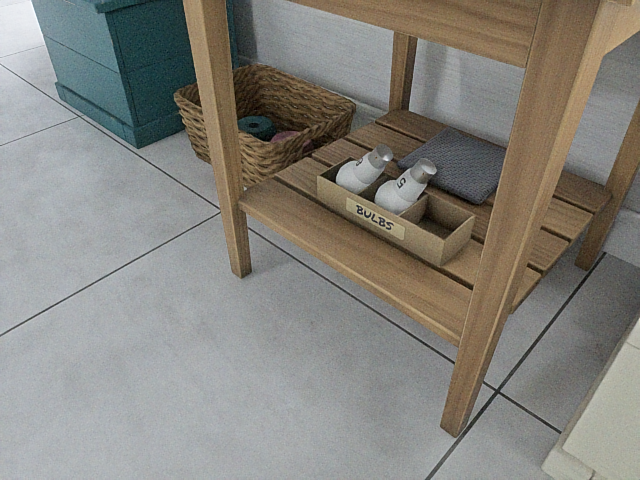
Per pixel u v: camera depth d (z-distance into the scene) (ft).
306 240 2.296
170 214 3.311
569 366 2.404
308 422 2.193
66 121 4.306
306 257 2.993
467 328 1.737
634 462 1.702
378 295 2.091
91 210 3.348
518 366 2.408
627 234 2.870
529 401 2.264
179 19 3.720
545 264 2.171
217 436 2.145
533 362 2.423
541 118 1.195
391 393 2.300
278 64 4.308
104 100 3.990
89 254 3.019
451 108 3.339
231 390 2.315
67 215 3.308
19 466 2.042
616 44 1.282
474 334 1.727
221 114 2.205
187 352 2.476
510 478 2.003
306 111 3.790
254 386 2.331
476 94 3.164
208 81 2.102
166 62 3.801
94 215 3.307
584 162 2.894
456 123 3.368
